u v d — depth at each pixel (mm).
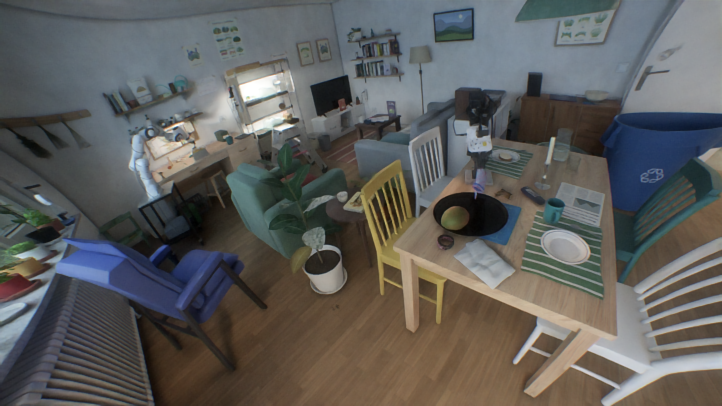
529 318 1382
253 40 3323
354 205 1796
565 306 696
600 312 648
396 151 2343
